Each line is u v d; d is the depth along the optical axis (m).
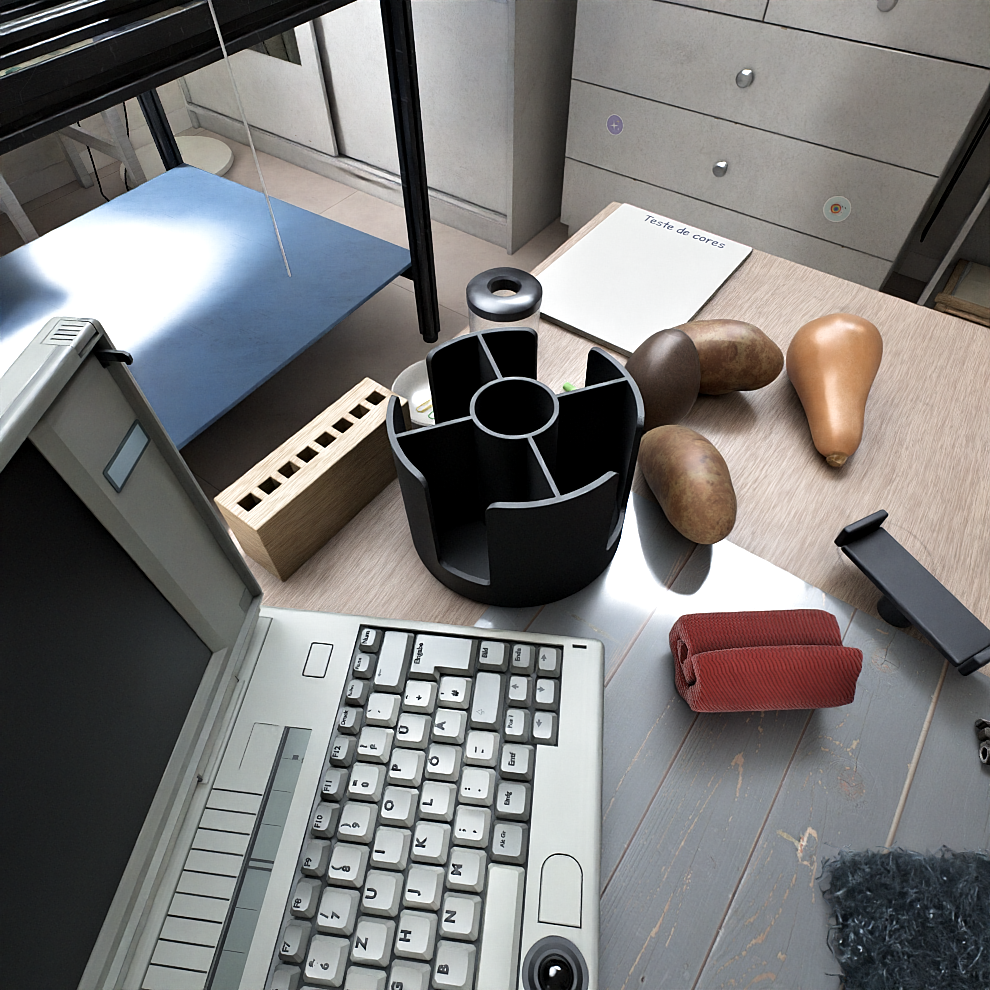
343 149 2.159
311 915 0.302
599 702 0.358
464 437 0.386
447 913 0.299
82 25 0.767
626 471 0.414
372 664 0.375
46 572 0.225
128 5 0.798
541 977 0.281
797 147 1.443
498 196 1.903
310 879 0.311
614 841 0.336
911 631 0.408
